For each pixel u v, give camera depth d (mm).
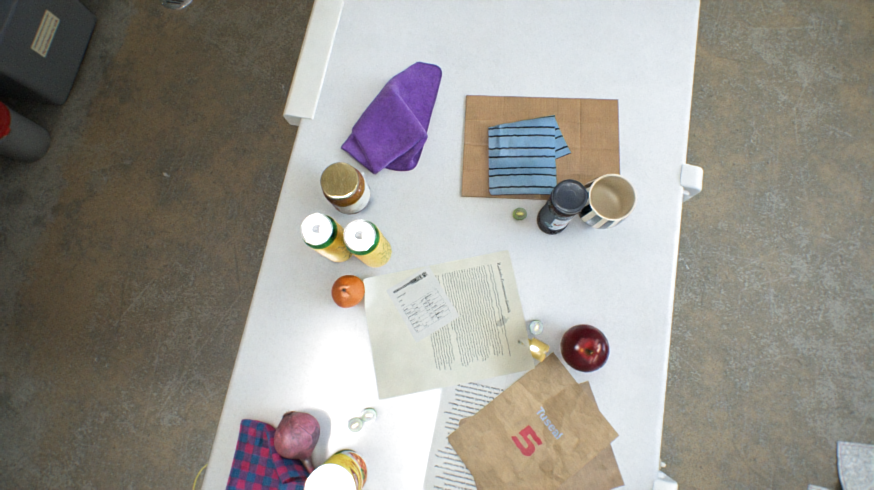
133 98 1944
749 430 1581
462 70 934
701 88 1847
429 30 956
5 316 1773
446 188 884
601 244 849
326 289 853
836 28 1877
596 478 768
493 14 957
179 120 1914
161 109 1928
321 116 926
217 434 809
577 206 710
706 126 1813
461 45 946
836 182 1746
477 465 778
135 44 1998
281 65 1948
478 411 798
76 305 1770
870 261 1681
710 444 1577
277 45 1968
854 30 1872
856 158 1762
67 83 1931
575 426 784
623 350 809
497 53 939
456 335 825
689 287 1689
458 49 944
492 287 841
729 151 1789
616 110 899
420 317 834
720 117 1819
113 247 1812
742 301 1671
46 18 1797
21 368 1729
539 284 839
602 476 768
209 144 1886
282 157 1861
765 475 1551
